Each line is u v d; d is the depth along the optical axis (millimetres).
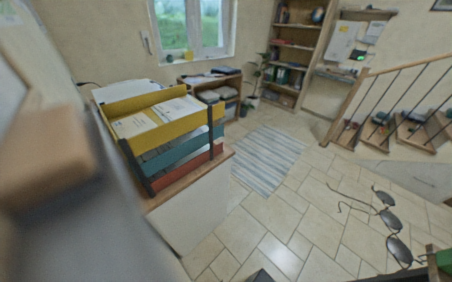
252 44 2321
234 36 2000
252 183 1524
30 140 79
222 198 875
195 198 636
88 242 64
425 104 1698
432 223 1218
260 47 2497
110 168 101
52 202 73
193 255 1002
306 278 918
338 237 1127
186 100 613
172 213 562
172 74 1647
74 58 1008
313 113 2841
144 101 537
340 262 990
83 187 82
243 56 2317
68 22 899
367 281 679
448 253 406
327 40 2166
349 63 2099
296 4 2205
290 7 2282
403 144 1392
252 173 1631
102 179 89
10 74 143
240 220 1223
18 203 62
